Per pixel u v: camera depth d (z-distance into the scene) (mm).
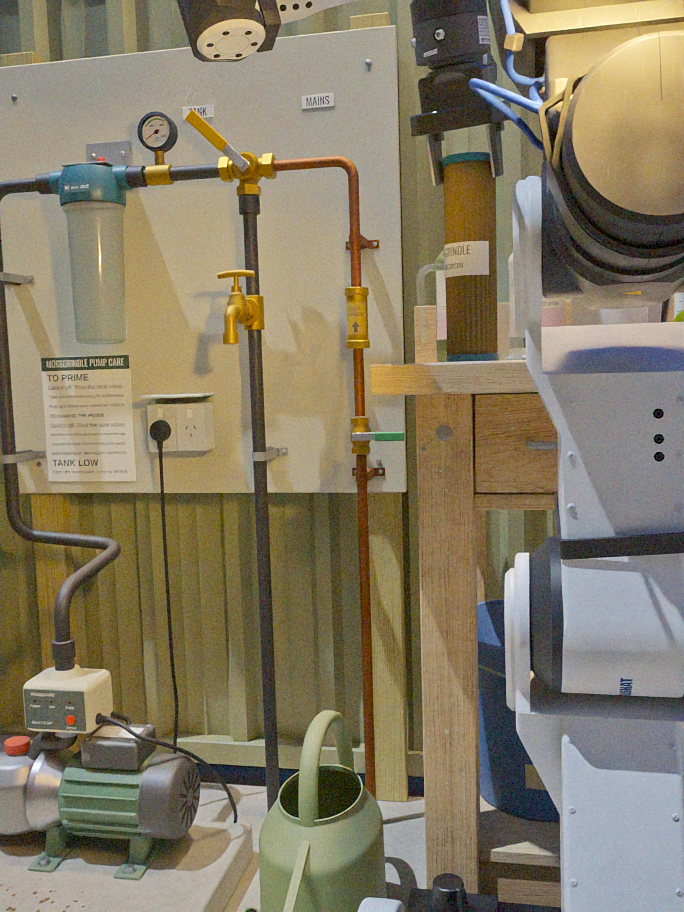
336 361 1639
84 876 1399
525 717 808
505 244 1618
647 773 773
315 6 1004
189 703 1868
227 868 1415
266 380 1670
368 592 1592
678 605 732
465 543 1107
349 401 1643
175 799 1392
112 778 1418
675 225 505
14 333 1760
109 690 1479
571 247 634
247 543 1801
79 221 1708
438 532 1112
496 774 1243
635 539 733
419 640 1733
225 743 1829
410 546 1715
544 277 687
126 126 1669
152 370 1712
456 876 1044
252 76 1612
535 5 637
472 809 1143
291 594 1801
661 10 629
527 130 728
